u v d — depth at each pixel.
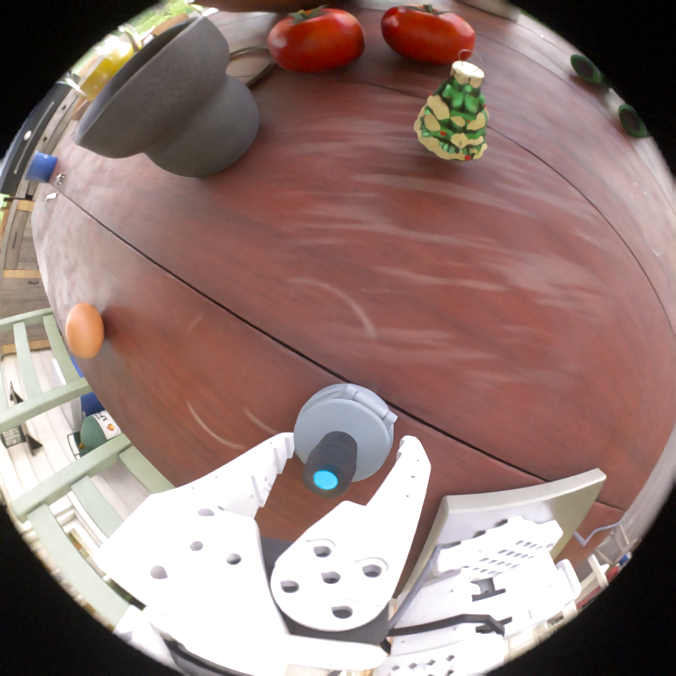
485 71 0.085
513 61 0.073
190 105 0.064
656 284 0.066
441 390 0.114
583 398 0.094
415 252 0.112
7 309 0.644
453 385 0.112
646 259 0.069
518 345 0.104
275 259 0.126
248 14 0.113
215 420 0.142
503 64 0.077
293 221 0.122
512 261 0.101
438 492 0.117
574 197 0.086
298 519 0.136
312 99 0.114
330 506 0.131
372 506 0.058
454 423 0.113
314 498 0.132
